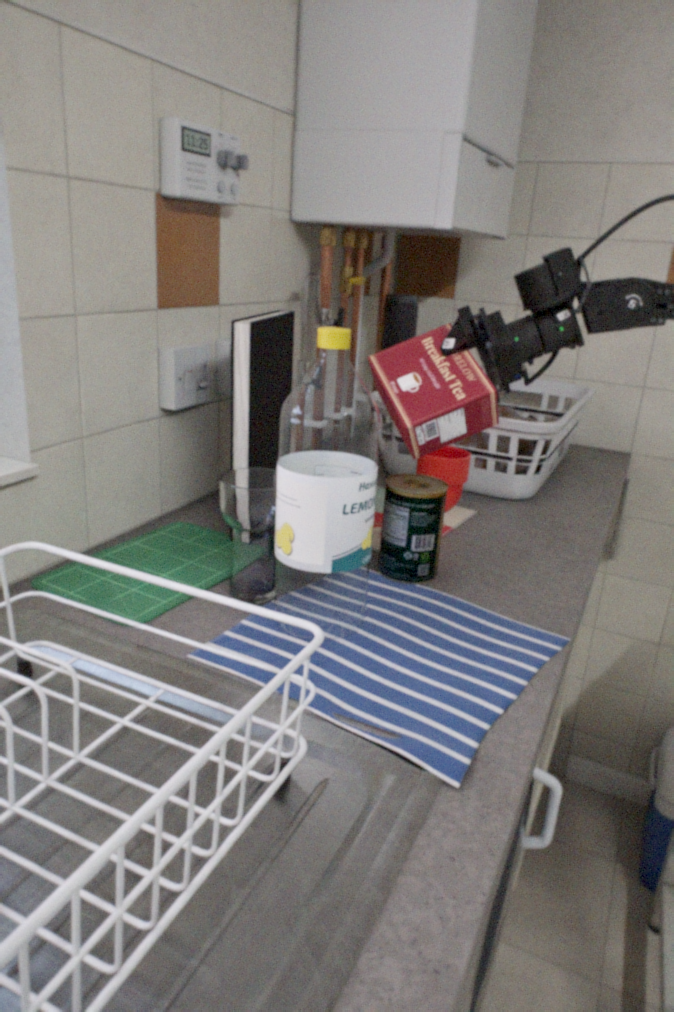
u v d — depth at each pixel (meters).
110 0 0.810
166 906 0.454
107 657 0.707
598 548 1.070
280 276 1.267
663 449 1.605
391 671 0.718
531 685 0.711
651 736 1.802
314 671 0.709
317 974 0.411
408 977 0.416
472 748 0.610
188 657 0.720
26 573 0.865
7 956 0.288
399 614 0.833
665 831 1.530
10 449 0.845
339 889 0.467
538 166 1.555
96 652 0.714
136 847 0.497
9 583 0.845
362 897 0.461
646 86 1.431
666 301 0.873
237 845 0.504
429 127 1.111
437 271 1.711
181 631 0.767
